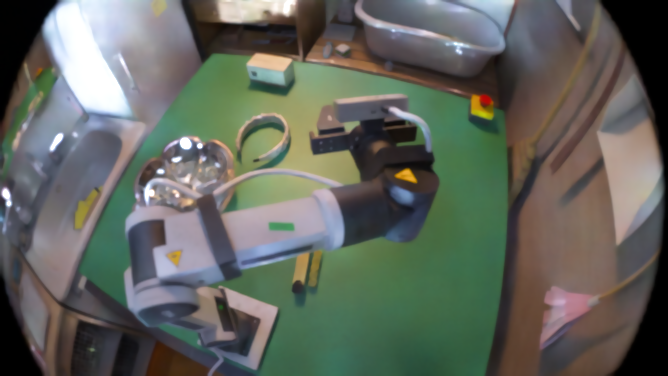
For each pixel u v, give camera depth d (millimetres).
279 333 611
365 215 278
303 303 642
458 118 879
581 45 546
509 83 1231
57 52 664
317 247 285
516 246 885
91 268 672
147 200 386
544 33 816
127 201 770
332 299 645
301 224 269
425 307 628
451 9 1249
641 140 271
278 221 266
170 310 227
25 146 744
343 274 670
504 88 1303
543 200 765
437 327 606
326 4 1528
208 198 250
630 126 307
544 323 503
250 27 1592
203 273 232
